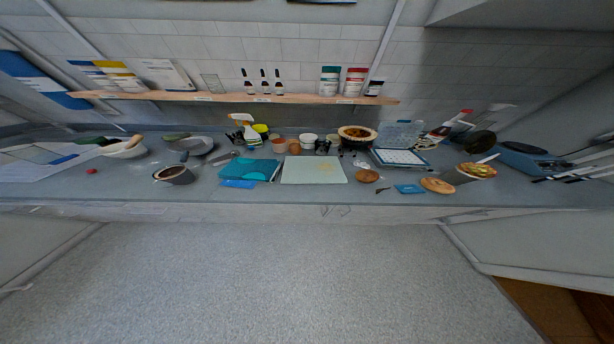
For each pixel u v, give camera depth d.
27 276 0.749
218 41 0.435
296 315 0.663
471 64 0.482
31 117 0.716
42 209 0.623
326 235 0.994
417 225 1.076
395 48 0.445
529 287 0.771
